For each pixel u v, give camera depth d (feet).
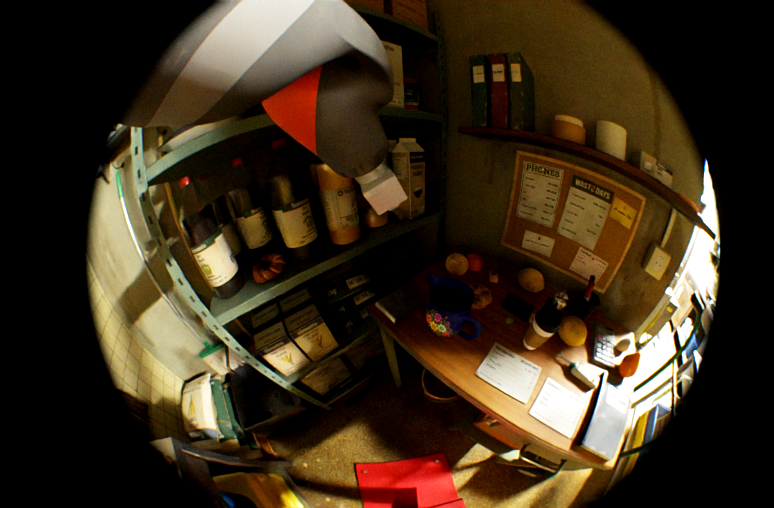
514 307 1.427
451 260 1.740
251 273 1.358
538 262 1.733
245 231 1.303
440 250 2.732
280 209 1.175
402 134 2.419
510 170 1.580
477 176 1.912
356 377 2.879
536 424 0.593
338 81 0.404
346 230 1.608
